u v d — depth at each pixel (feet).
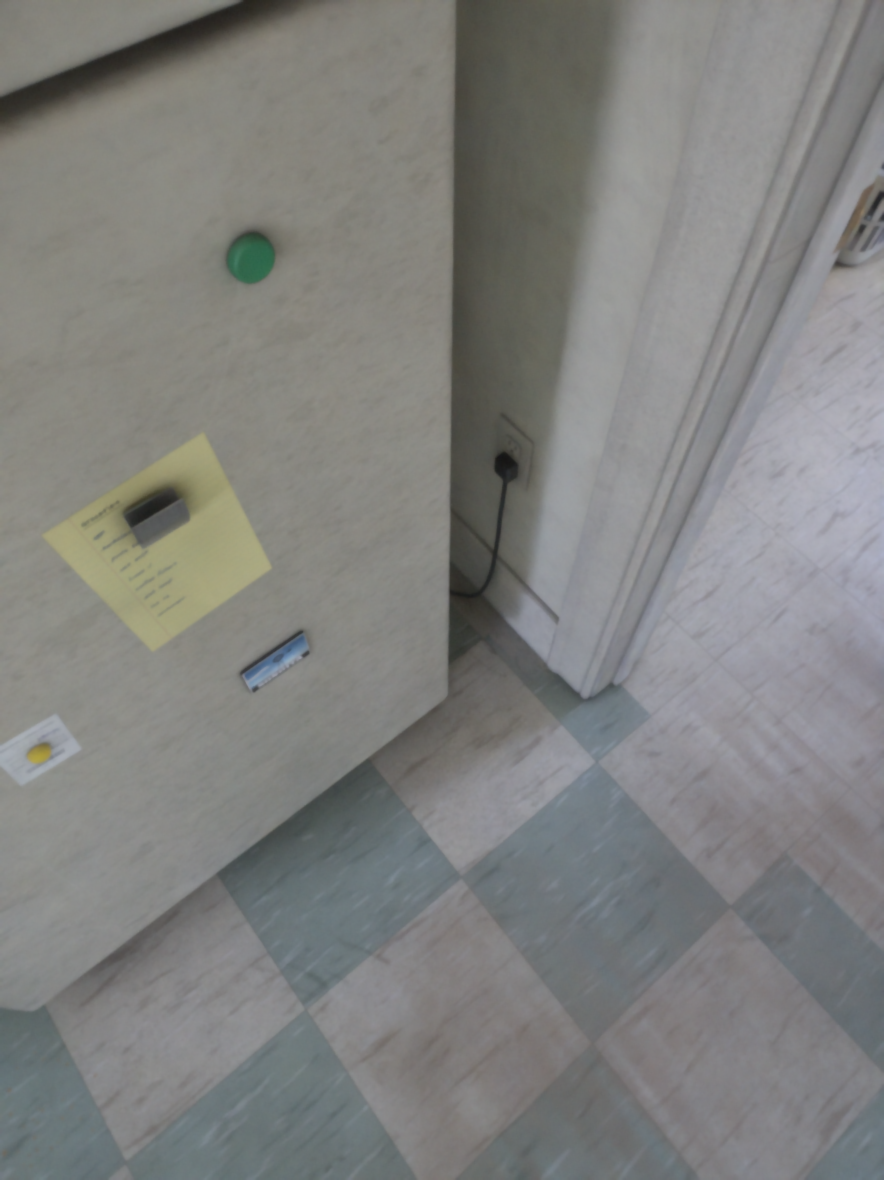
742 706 4.952
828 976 4.246
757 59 1.914
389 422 2.380
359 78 1.543
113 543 1.987
